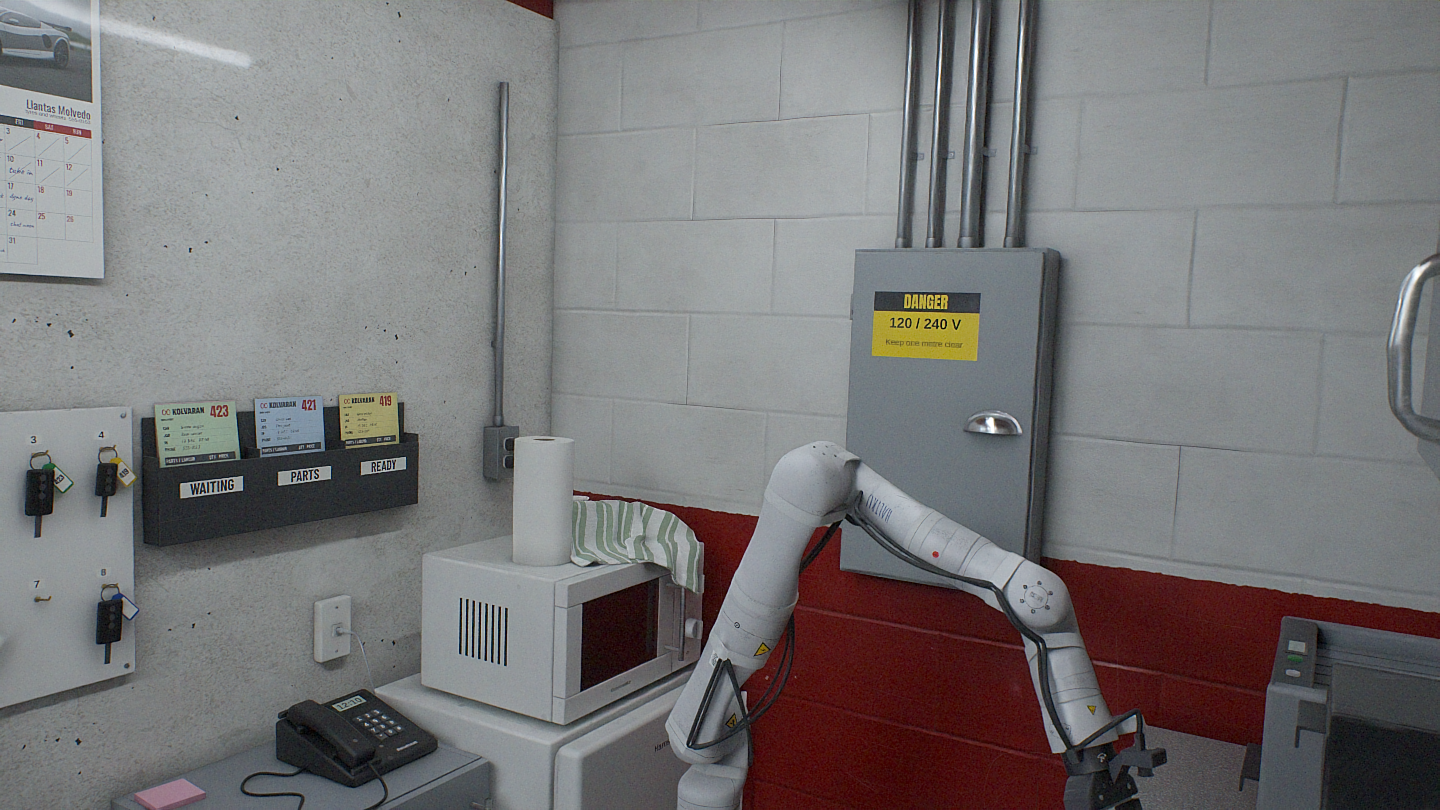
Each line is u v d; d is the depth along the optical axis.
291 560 1.894
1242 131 1.708
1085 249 1.844
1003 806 1.979
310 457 1.856
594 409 2.425
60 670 1.543
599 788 1.822
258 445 1.806
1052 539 1.903
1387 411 1.627
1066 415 1.878
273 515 1.800
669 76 2.267
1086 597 1.878
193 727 1.753
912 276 1.907
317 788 1.703
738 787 1.506
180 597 1.715
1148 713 1.835
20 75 1.436
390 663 2.117
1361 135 1.624
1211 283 1.744
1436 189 1.579
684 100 2.251
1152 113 1.776
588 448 2.441
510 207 2.316
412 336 2.100
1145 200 1.789
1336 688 1.069
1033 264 1.794
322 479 1.881
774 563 1.360
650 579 2.037
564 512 1.943
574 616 1.837
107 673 1.604
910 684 2.062
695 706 1.460
